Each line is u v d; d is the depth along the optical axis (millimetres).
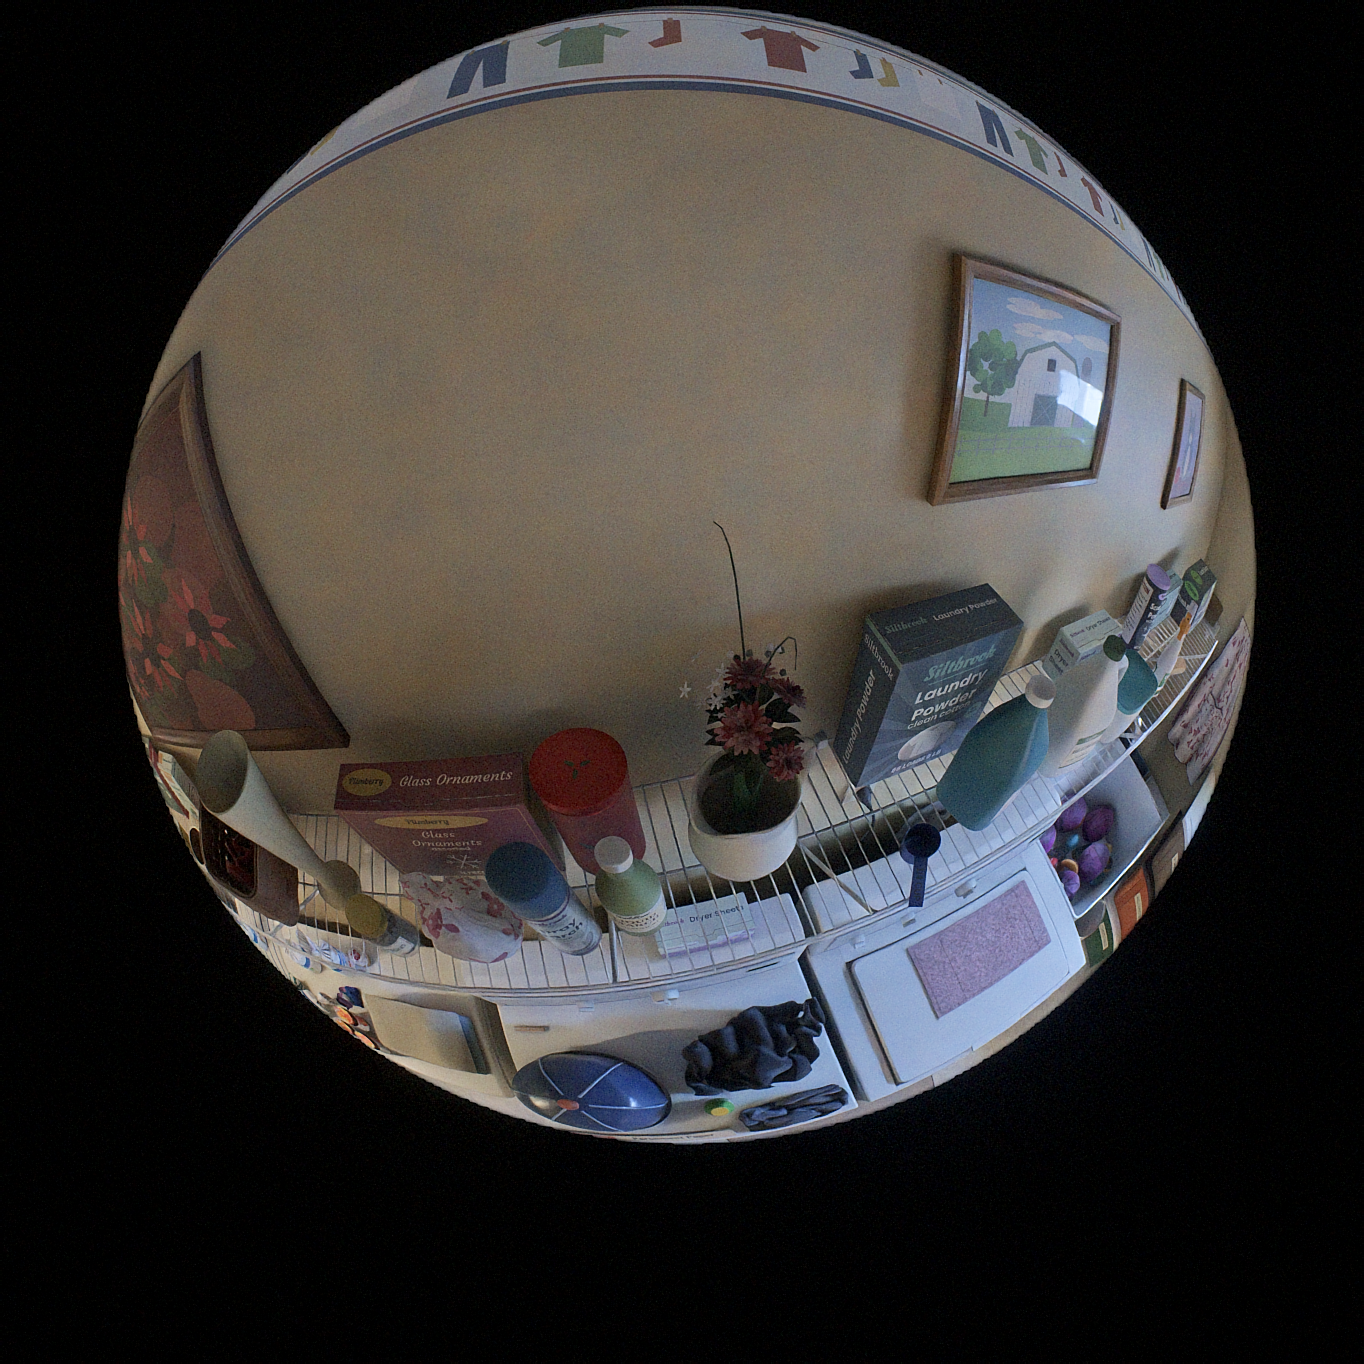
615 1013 794
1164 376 536
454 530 442
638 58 225
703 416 441
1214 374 580
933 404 484
